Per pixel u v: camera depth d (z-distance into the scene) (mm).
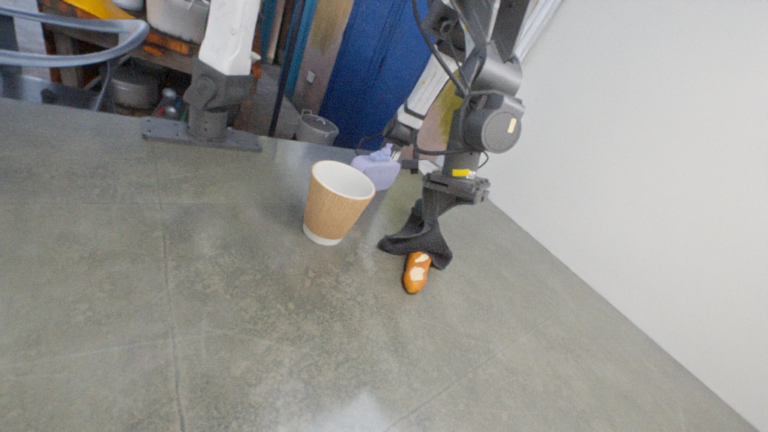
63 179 361
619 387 496
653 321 685
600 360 535
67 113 457
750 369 577
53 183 351
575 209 802
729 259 594
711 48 605
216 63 455
